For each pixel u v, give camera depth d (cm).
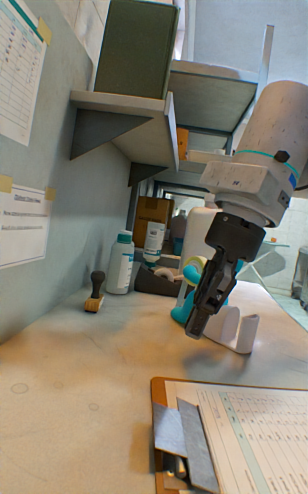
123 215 103.2
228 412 31.3
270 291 491.7
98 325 49.9
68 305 56.7
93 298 56.5
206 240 40.5
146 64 50.9
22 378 31.8
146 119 48.3
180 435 25.0
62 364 36.3
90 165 61.0
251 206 36.6
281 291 490.1
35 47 32.9
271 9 205.5
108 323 51.4
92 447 24.1
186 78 115.3
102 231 79.2
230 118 153.5
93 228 70.6
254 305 78.6
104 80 51.0
